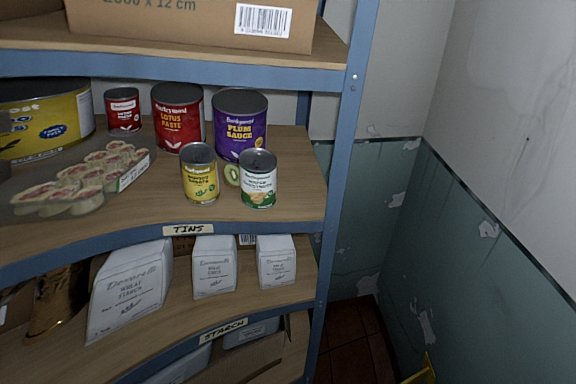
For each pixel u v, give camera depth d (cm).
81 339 61.7
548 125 72.3
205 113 90.9
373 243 137.8
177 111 66.7
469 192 96.1
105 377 57.8
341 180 63.5
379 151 120.5
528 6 81.7
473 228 91.4
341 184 63.8
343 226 126.9
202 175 55.2
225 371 75.0
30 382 58.5
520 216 75.2
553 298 61.7
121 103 66.7
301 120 102.1
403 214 132.7
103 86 75.4
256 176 59.0
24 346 61.9
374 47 106.5
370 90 110.9
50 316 61.3
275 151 85.1
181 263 74.0
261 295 71.3
